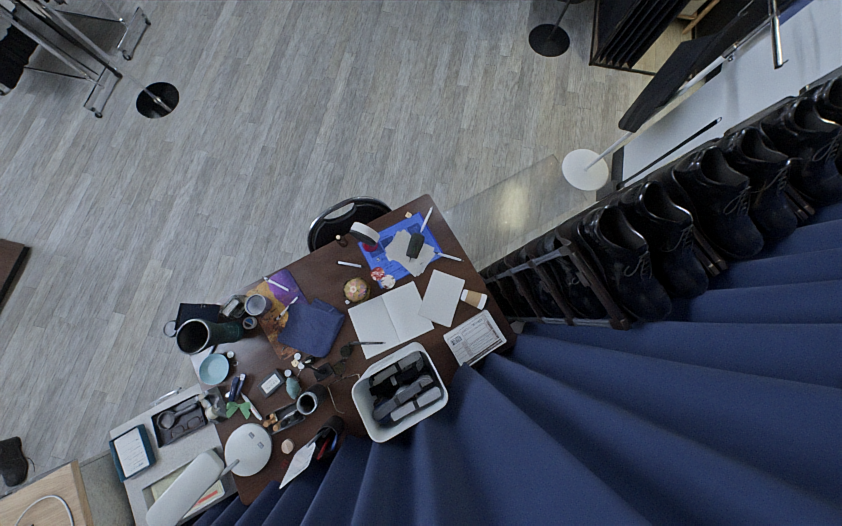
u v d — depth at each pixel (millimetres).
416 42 2205
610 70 2135
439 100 2086
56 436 1607
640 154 1710
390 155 1988
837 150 670
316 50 2194
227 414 942
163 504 564
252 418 963
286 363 1001
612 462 370
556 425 506
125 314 1756
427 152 1991
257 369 998
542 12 2262
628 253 558
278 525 644
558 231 668
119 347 1713
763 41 1141
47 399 1651
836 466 252
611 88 2099
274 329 1025
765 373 391
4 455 1525
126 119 2068
